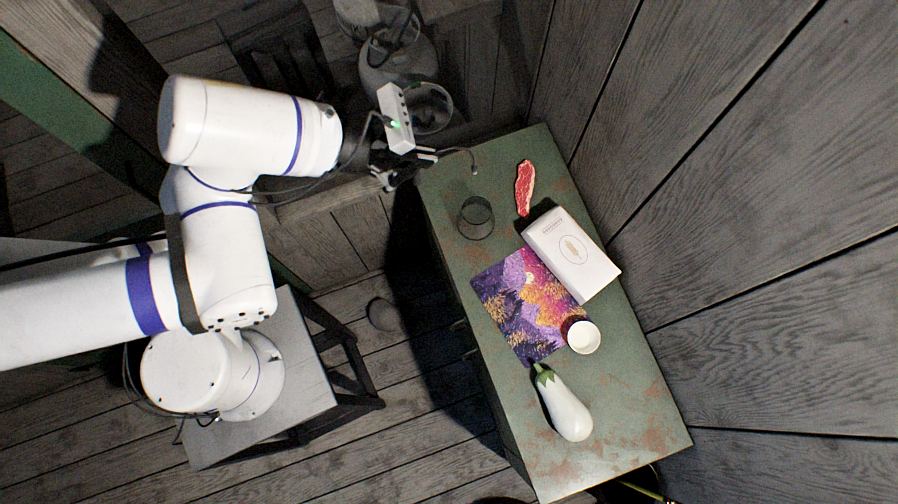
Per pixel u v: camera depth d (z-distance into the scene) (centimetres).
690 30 70.5
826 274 62.2
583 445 117.5
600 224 126.3
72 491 204.5
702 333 96.7
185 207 69.6
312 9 255.0
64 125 86.3
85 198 234.1
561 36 110.0
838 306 62.1
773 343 77.0
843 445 69.5
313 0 256.2
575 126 119.9
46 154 239.8
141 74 83.4
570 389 120.4
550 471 116.3
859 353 61.3
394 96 71.8
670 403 119.2
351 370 213.5
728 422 98.6
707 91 71.7
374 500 201.5
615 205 114.2
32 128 243.3
